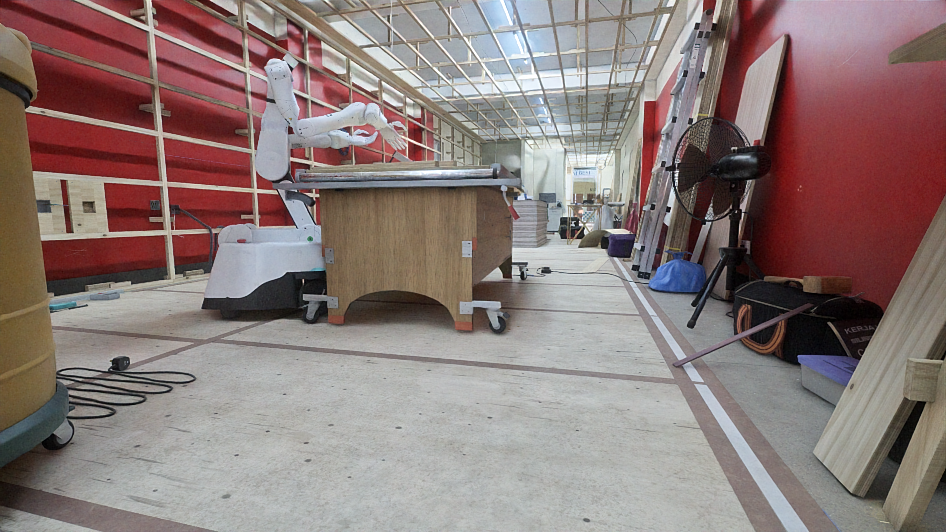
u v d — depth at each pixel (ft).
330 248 6.455
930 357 2.395
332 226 6.413
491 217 7.674
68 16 9.046
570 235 30.451
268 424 3.482
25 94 2.689
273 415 3.639
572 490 2.636
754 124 8.550
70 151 9.151
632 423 3.483
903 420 2.463
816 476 2.777
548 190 47.391
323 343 5.693
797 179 7.306
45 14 8.665
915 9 4.750
